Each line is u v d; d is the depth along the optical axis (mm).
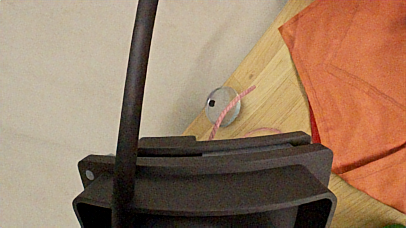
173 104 325
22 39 168
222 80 318
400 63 86
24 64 189
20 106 228
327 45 154
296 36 197
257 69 243
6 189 178
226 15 234
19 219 161
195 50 261
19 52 176
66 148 319
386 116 93
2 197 164
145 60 51
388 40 97
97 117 296
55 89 233
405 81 81
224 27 247
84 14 181
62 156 300
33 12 154
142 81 50
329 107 140
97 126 311
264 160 52
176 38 239
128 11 196
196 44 254
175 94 310
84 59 219
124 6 191
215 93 275
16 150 238
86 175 61
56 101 247
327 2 163
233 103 127
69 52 205
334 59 144
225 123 246
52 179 253
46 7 157
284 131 183
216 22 238
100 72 240
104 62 232
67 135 305
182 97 319
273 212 52
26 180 216
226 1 220
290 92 189
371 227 72
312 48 169
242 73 267
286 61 204
